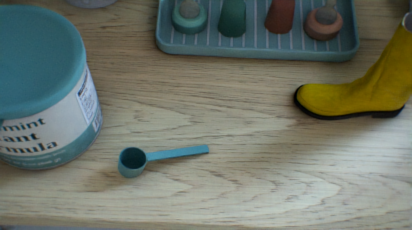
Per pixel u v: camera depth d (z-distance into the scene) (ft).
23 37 1.512
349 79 1.985
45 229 2.020
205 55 2.013
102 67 1.979
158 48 2.039
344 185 1.739
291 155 1.795
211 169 1.755
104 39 2.055
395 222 1.675
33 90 1.412
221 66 2.000
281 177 1.747
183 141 1.812
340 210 1.690
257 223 1.656
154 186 1.714
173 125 1.846
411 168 1.784
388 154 1.810
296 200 1.704
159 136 1.820
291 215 1.675
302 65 2.015
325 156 1.797
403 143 1.837
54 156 1.663
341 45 2.051
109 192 1.698
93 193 1.695
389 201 1.714
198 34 2.061
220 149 1.799
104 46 2.035
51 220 1.661
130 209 1.668
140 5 2.162
